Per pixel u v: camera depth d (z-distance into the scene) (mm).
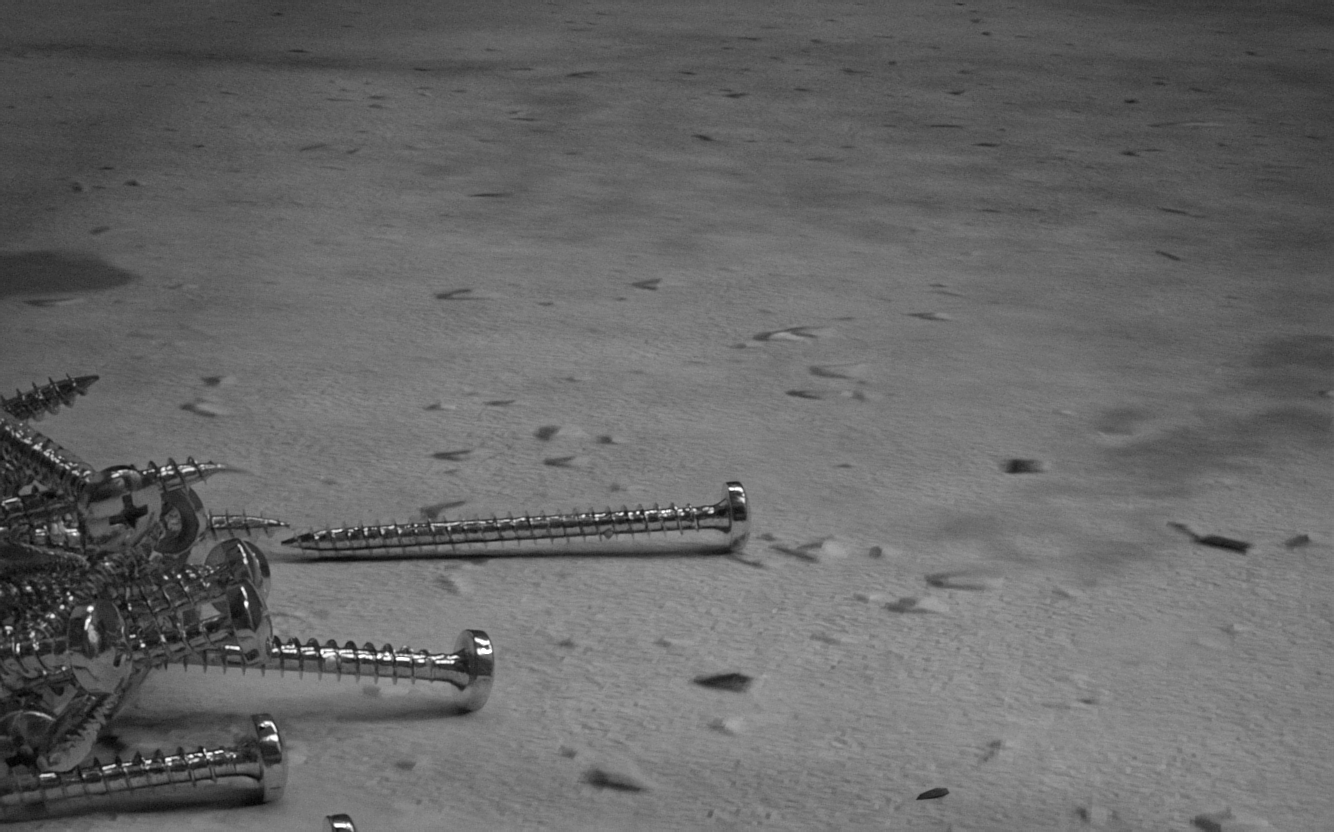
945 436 470
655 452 456
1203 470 456
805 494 437
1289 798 332
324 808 320
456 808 322
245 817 317
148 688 353
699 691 358
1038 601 394
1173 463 459
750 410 481
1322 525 431
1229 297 571
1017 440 469
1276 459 463
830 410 483
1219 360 523
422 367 501
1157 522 430
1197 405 493
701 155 697
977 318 548
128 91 759
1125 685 365
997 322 545
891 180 674
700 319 540
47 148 681
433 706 350
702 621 382
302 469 442
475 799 324
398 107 747
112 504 320
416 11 916
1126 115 770
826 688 360
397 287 557
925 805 326
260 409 473
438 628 377
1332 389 506
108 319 527
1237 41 909
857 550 413
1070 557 413
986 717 353
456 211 626
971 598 394
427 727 344
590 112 749
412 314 537
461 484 437
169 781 316
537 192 648
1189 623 387
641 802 325
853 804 326
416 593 389
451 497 431
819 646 375
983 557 411
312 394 482
